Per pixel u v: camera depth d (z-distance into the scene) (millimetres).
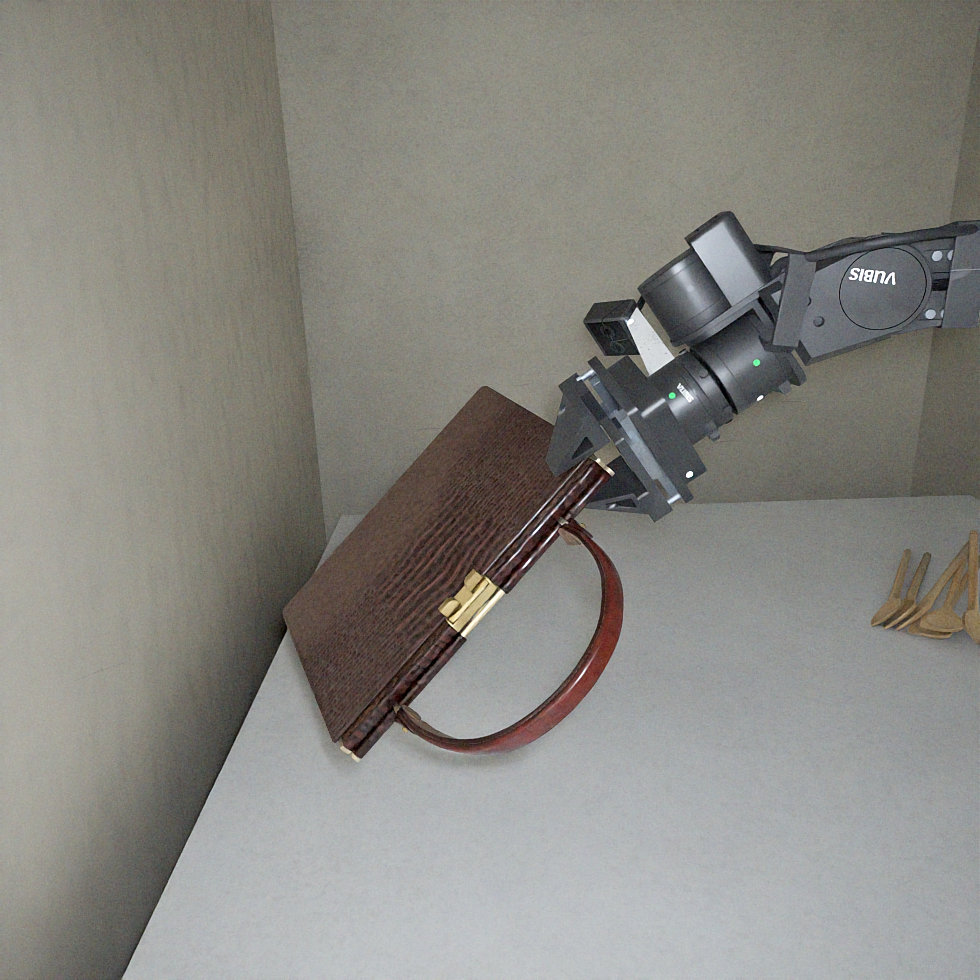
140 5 933
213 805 790
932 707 910
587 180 1781
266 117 1557
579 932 637
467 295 1846
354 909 665
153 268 934
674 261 534
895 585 1168
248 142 1407
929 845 714
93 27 805
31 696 637
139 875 825
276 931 647
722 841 724
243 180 1361
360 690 558
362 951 626
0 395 612
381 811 775
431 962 615
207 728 1054
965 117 1775
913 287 474
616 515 1527
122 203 855
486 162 1759
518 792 794
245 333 1329
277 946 633
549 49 1696
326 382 1894
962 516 1468
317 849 730
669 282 512
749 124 1760
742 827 740
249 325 1357
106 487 786
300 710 941
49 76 711
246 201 1375
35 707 642
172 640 943
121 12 877
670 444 531
